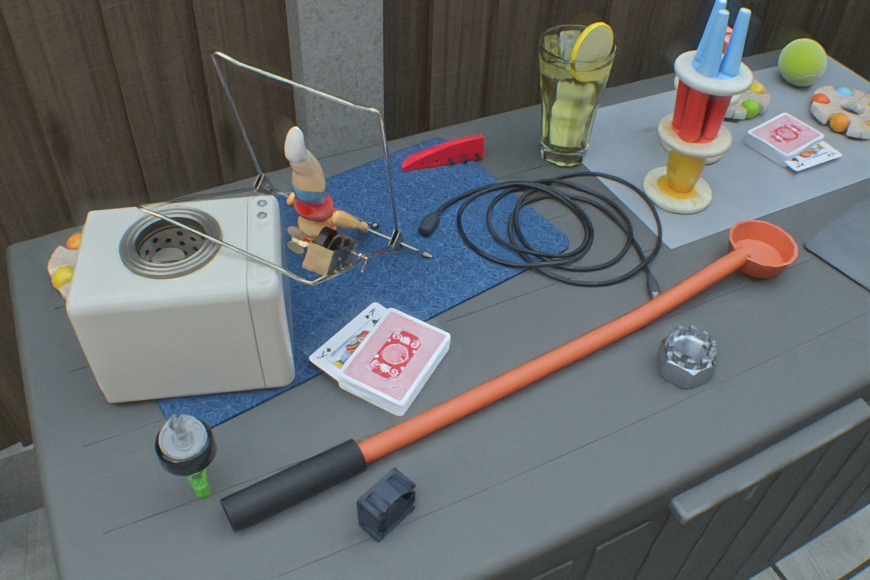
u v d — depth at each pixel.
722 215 0.843
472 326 0.716
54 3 0.730
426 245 0.786
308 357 0.679
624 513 0.595
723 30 0.704
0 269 0.900
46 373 0.658
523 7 0.999
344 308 0.721
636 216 0.837
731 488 0.630
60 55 0.766
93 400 0.640
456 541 0.565
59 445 0.607
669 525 0.714
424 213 0.821
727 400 0.664
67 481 0.584
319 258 0.594
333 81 0.901
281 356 0.618
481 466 0.611
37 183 0.851
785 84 1.060
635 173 0.891
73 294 0.551
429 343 0.675
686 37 1.180
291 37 0.876
